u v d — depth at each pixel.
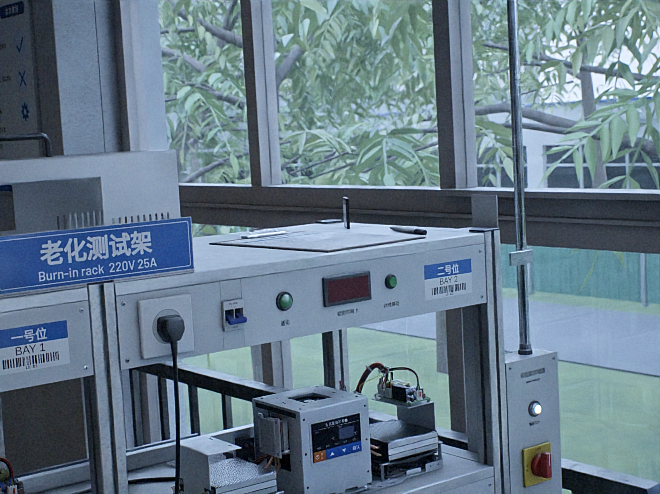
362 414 2.018
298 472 1.963
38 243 1.593
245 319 1.777
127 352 1.680
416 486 2.042
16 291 1.578
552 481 2.233
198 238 2.290
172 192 1.864
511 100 2.171
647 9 4.719
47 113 3.962
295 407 1.974
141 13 4.043
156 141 4.101
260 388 3.245
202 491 1.891
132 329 1.683
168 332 1.681
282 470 2.002
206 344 1.758
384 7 10.118
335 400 2.008
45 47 3.921
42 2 3.904
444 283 2.041
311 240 2.092
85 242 1.635
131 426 4.096
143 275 1.692
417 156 6.494
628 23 4.427
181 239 1.726
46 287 1.603
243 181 6.517
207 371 3.512
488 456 2.144
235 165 8.121
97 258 1.647
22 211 1.878
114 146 4.006
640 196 2.282
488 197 2.189
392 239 2.033
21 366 1.585
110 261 1.659
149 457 2.256
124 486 1.688
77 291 1.629
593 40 4.722
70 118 3.905
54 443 4.202
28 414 4.365
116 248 1.664
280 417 1.990
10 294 1.574
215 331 1.767
